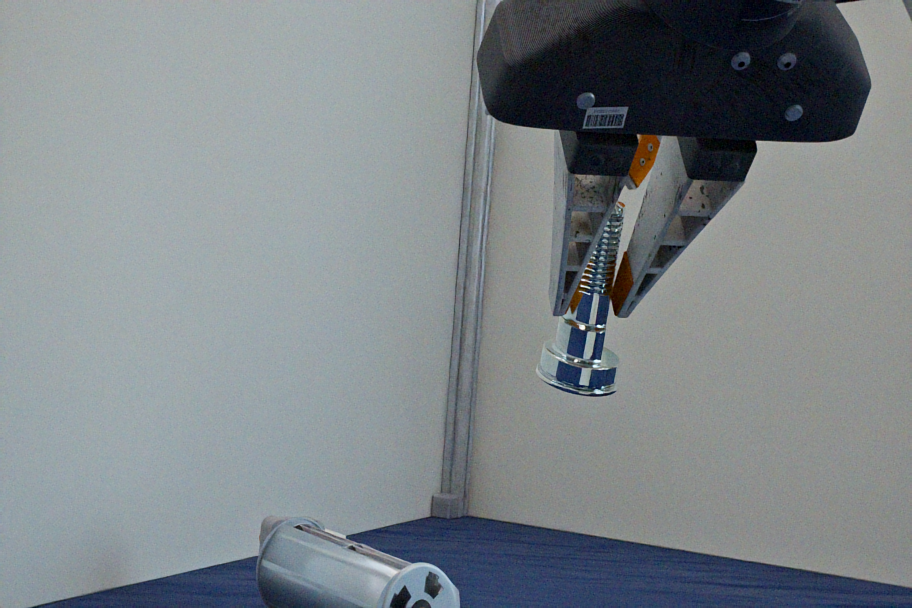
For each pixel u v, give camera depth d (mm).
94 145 1218
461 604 1341
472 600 1359
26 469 1181
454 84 1701
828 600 1499
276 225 1435
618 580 1497
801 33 588
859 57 616
